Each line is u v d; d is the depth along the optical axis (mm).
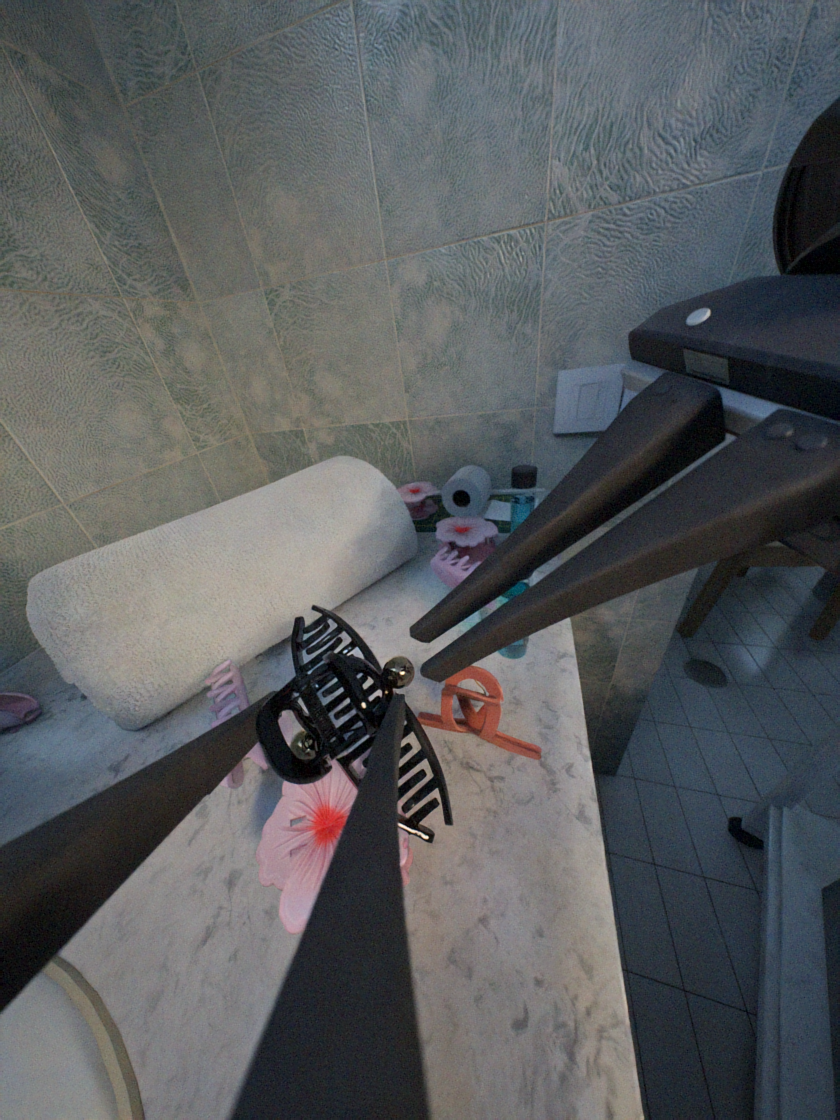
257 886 185
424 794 159
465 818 199
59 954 173
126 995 158
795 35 299
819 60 303
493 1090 127
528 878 174
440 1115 124
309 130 410
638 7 311
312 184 437
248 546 303
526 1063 130
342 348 537
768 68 311
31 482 374
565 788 205
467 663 126
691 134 342
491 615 116
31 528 375
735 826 824
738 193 354
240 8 372
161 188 481
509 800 203
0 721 281
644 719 1117
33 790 247
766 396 94
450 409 546
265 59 388
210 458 587
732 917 739
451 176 401
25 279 363
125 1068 140
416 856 187
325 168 425
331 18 359
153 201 482
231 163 446
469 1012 142
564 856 179
